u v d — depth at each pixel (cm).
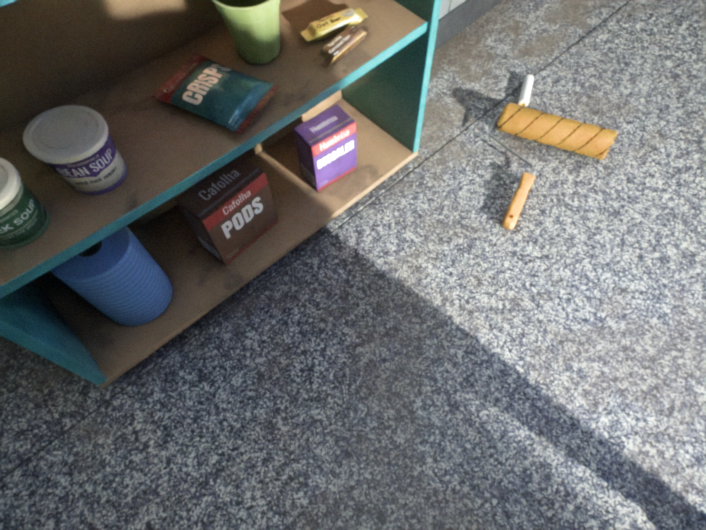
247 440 92.6
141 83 83.1
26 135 65.9
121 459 91.9
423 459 90.3
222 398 96.6
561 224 115.2
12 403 97.7
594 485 88.2
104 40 79.2
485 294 106.6
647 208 116.7
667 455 90.6
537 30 149.0
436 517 85.9
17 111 77.7
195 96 77.4
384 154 118.2
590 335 101.6
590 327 102.4
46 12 72.2
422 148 128.1
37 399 97.9
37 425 95.5
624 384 96.6
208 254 105.1
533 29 149.3
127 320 94.5
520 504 86.8
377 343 101.4
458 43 147.8
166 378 99.0
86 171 67.3
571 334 101.7
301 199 112.0
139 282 87.8
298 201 111.7
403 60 100.7
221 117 76.2
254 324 104.2
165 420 94.9
